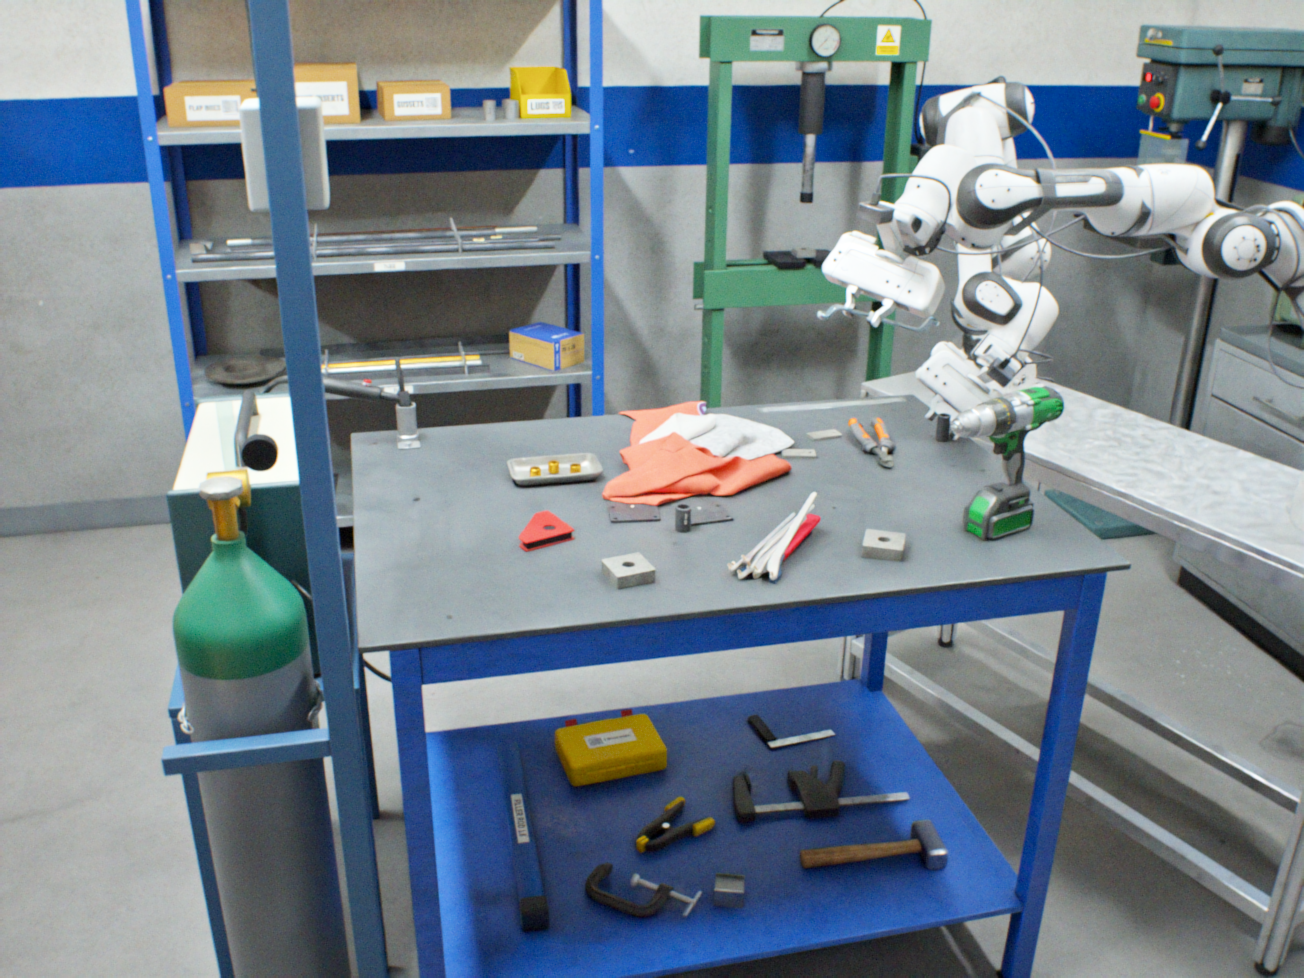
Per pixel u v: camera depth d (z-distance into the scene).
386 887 2.406
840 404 2.487
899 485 2.112
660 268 3.990
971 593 1.801
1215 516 2.153
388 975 2.179
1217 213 1.913
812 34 3.439
